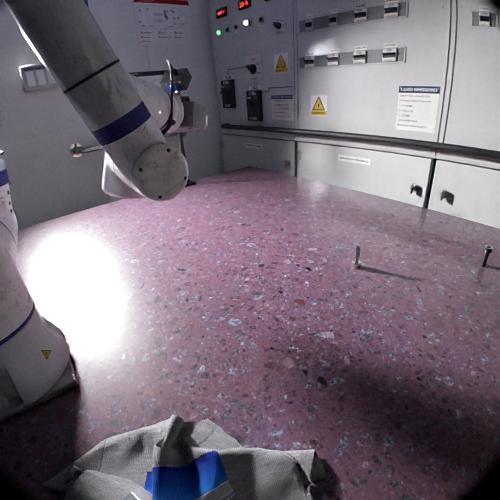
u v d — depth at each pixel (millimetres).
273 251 801
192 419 398
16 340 396
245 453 331
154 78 1670
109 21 1417
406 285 629
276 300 618
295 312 581
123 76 424
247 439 369
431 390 403
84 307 637
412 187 1138
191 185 1423
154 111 598
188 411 410
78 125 1497
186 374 468
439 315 538
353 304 589
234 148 1957
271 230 919
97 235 977
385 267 696
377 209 1009
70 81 387
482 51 812
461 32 836
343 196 1144
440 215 933
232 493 301
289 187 1290
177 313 603
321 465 322
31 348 418
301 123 1480
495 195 937
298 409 402
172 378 463
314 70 1316
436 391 400
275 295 633
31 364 411
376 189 1291
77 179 1580
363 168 1305
